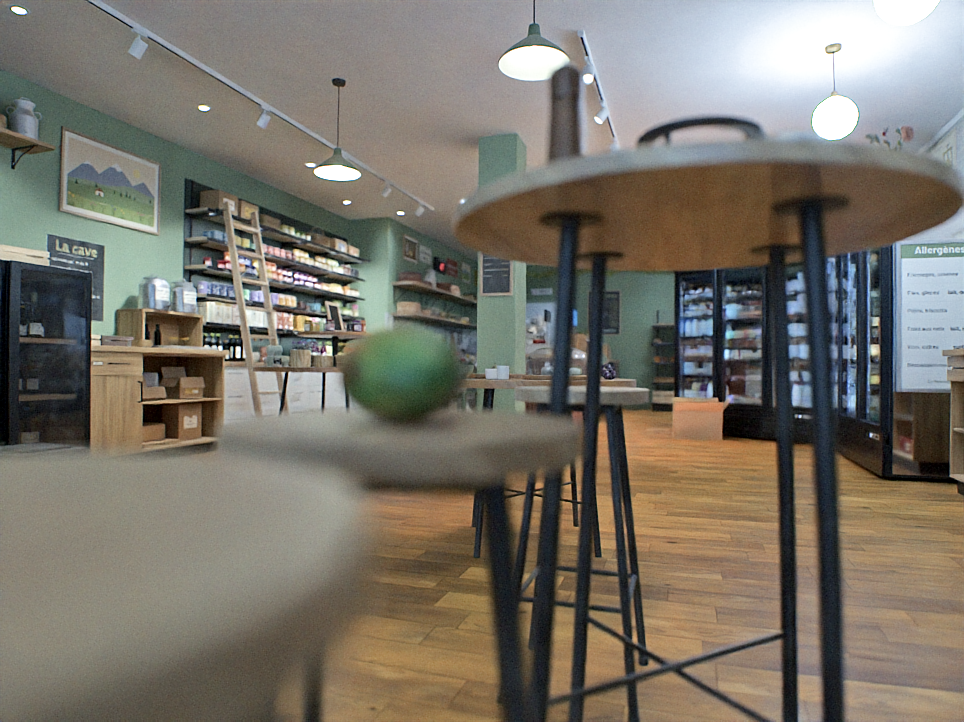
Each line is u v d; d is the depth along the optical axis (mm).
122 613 120
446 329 10538
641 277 11722
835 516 740
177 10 3495
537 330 10011
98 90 4522
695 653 1667
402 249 8918
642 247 1070
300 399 6921
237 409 5938
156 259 5489
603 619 1901
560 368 853
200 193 5924
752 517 3215
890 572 2319
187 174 5822
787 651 1075
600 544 2542
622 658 1640
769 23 3590
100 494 231
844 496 3737
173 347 5062
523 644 478
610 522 3112
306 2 3436
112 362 4427
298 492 242
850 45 3804
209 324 5733
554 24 3658
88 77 4309
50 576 140
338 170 4412
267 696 133
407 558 2503
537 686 839
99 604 125
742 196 744
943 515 3225
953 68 4040
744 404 6847
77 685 97
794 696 1074
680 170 650
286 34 3778
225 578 142
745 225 895
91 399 4265
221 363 5555
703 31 3701
